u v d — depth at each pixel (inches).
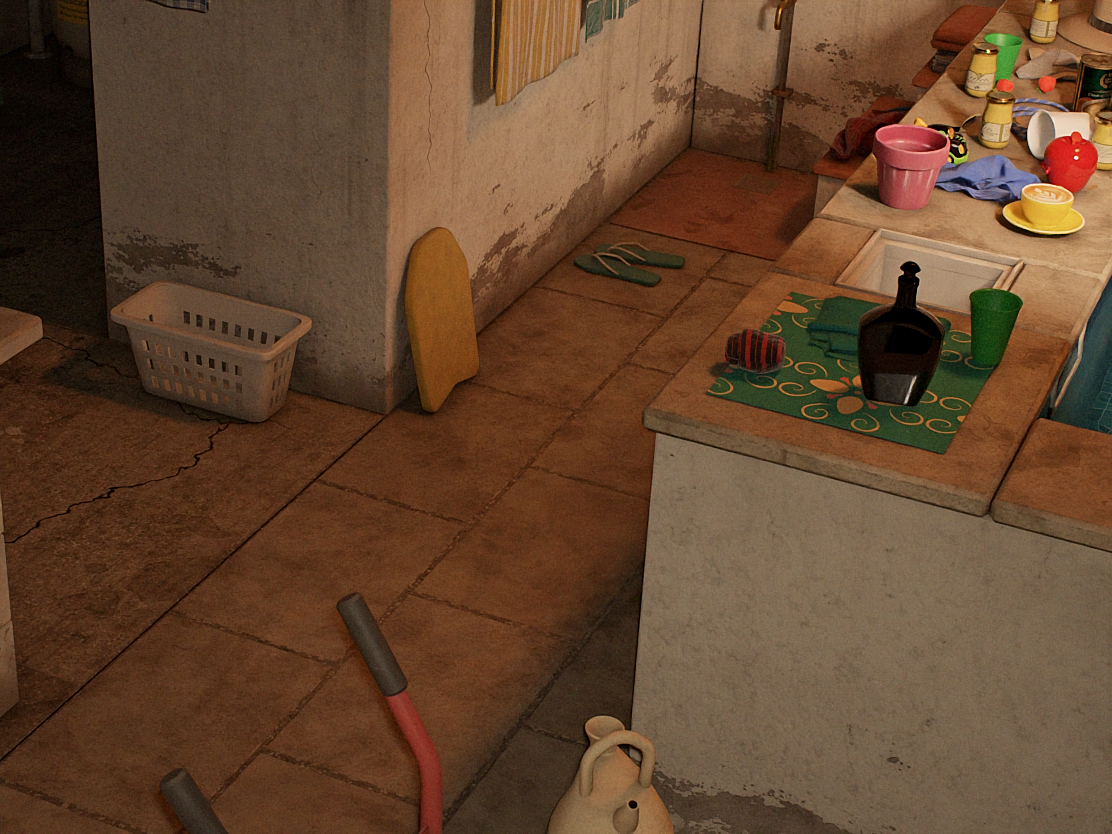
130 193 195.36
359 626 88.02
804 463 120.31
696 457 124.07
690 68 251.53
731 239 232.70
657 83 241.89
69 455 184.17
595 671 159.73
